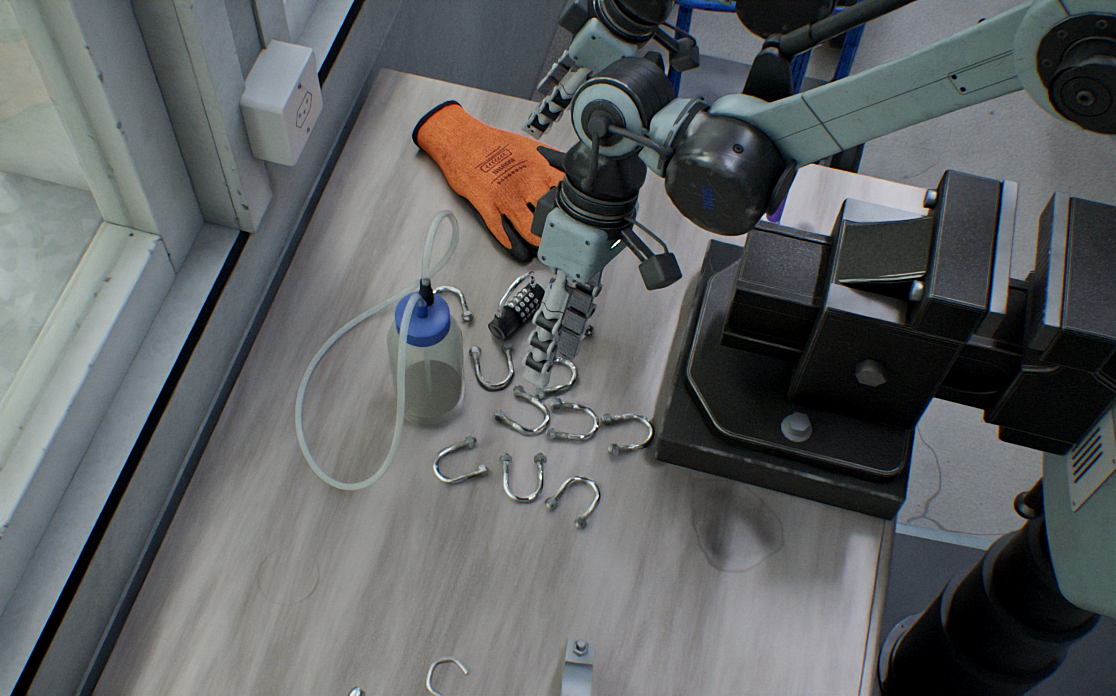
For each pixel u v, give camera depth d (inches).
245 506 48.67
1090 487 44.25
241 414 50.73
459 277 54.26
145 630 46.11
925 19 111.76
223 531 48.13
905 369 44.08
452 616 46.50
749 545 48.07
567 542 48.05
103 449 45.49
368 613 46.53
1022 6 29.28
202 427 50.59
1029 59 27.72
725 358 49.02
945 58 31.56
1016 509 54.27
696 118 37.59
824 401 47.27
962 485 88.44
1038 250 42.38
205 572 47.28
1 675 41.24
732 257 52.55
